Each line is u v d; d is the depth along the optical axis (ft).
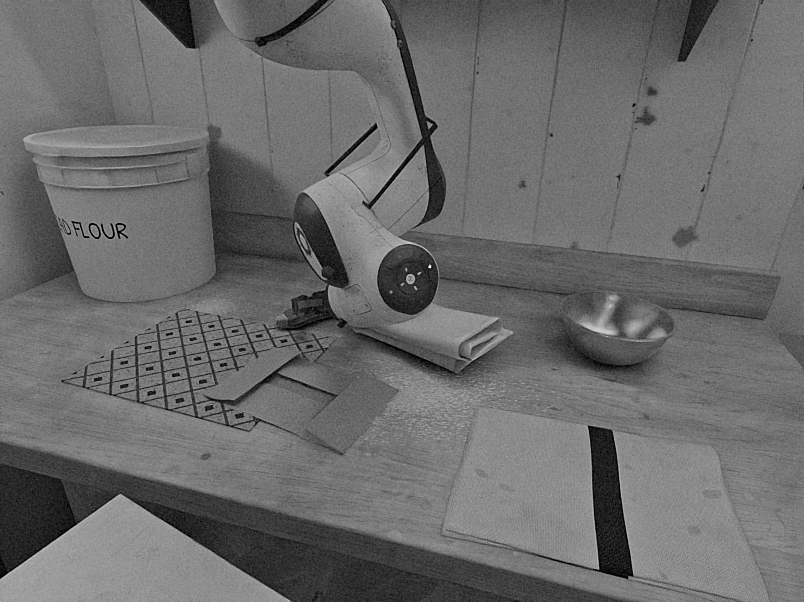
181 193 2.909
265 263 3.618
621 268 3.097
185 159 2.871
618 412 2.164
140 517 1.519
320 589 1.827
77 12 3.295
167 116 3.580
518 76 2.890
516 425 2.053
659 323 2.587
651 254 3.102
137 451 1.874
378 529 1.591
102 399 2.149
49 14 3.118
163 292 3.045
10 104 2.966
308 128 3.345
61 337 2.606
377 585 1.731
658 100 2.759
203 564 1.384
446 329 2.367
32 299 2.994
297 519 1.647
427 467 1.840
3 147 2.961
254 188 3.635
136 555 1.404
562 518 1.638
